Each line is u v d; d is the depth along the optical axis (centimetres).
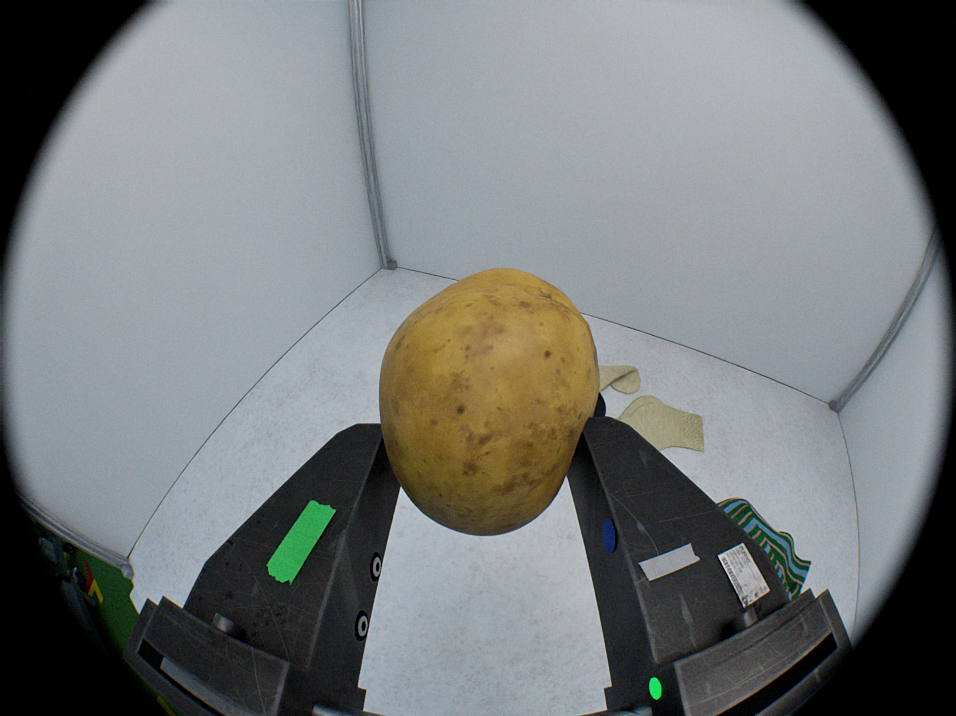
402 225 66.4
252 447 40.4
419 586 28.9
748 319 44.3
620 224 46.8
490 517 6.2
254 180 36.5
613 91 32.4
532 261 59.4
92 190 12.6
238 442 40.8
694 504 5.6
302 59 31.3
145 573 20.6
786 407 42.5
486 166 49.9
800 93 15.5
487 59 35.7
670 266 47.0
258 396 47.6
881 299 22.2
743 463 36.3
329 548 5.2
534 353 5.8
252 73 25.6
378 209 64.9
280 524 5.6
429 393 5.8
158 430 30.6
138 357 26.3
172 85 15.7
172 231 26.9
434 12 30.9
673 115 30.7
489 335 5.9
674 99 28.9
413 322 7.0
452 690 19.6
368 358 53.9
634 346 55.3
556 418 5.8
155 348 28.9
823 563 19.3
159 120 17.2
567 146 41.9
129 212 19.4
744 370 50.0
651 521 5.4
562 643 23.4
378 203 63.8
